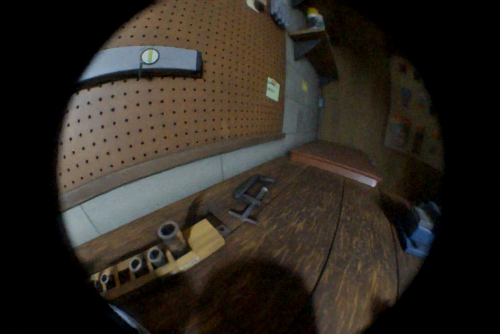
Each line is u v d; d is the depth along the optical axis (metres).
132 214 0.197
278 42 0.345
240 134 0.378
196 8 0.106
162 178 0.246
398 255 0.099
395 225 0.170
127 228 0.170
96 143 0.102
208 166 0.343
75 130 0.058
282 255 0.171
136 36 0.071
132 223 0.187
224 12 0.153
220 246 0.182
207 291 0.111
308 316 0.075
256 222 0.226
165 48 0.118
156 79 0.153
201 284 0.119
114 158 0.139
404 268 0.067
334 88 0.902
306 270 0.141
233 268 0.149
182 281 0.116
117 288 0.051
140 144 0.176
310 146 0.777
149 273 0.096
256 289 0.120
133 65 0.094
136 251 0.134
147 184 0.219
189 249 0.163
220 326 0.068
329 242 0.183
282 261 0.161
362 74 0.643
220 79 0.258
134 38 0.071
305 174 0.455
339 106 0.943
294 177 0.431
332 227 0.216
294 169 0.498
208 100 0.259
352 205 0.275
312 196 0.324
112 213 0.154
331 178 0.428
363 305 0.059
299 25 0.419
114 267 0.075
